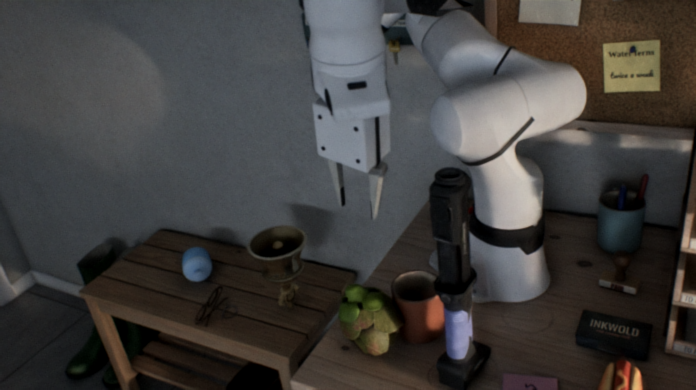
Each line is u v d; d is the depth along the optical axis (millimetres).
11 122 2186
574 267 1148
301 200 1685
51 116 2054
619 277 1069
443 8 1077
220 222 1898
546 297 1086
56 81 1950
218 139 1726
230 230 1894
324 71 700
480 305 1089
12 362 2246
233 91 1612
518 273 1069
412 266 1210
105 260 2097
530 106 938
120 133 1922
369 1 651
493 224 1041
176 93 1718
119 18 1684
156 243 1964
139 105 1817
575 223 1269
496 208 1022
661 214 1224
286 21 1429
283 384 1522
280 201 1727
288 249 1575
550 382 912
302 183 1652
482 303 1093
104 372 2140
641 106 1134
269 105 1576
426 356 1000
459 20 1051
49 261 2548
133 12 1648
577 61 1150
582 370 937
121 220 2152
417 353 1008
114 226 2191
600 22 1099
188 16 1564
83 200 2206
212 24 1539
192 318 1618
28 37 1912
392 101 1394
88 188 2154
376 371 986
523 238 1036
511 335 1017
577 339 974
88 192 2166
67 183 2202
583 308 1051
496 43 1009
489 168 974
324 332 1911
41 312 2485
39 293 2602
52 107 2027
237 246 1915
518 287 1077
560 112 959
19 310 2516
